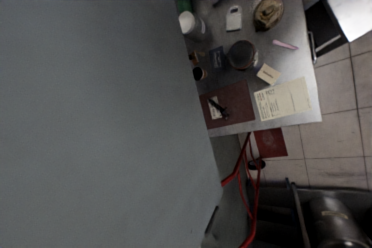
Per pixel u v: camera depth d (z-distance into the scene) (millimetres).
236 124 816
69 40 113
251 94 741
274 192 1444
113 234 117
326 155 1332
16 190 79
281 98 679
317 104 619
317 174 1401
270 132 1518
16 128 83
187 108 247
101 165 118
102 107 126
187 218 198
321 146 1335
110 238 114
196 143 253
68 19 115
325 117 1274
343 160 1280
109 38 143
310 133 1354
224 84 798
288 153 1485
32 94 91
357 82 1130
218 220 949
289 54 628
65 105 104
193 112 262
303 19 581
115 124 134
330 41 1052
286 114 684
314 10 988
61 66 106
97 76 127
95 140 117
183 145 219
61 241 91
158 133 179
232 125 829
